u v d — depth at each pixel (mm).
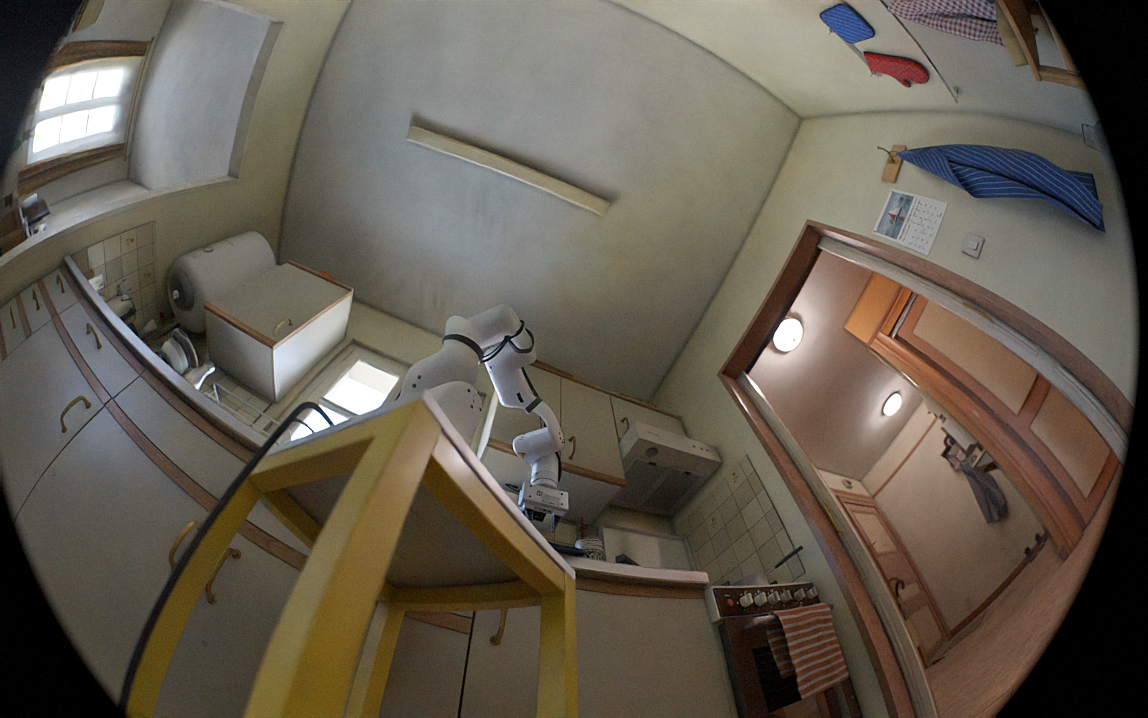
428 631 442
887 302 1924
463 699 350
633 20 1519
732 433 1589
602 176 1941
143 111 1407
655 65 1642
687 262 2150
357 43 1517
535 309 2293
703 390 1983
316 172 1873
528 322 2332
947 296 741
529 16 1519
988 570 914
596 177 1944
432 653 408
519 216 2044
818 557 830
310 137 1765
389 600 423
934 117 697
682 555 1445
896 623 466
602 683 448
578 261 2159
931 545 1809
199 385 770
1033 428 538
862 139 1163
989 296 497
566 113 1786
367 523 171
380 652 340
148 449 352
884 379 2561
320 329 1519
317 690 76
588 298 2260
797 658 452
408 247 2115
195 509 359
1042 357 300
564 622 331
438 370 678
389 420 267
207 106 1638
